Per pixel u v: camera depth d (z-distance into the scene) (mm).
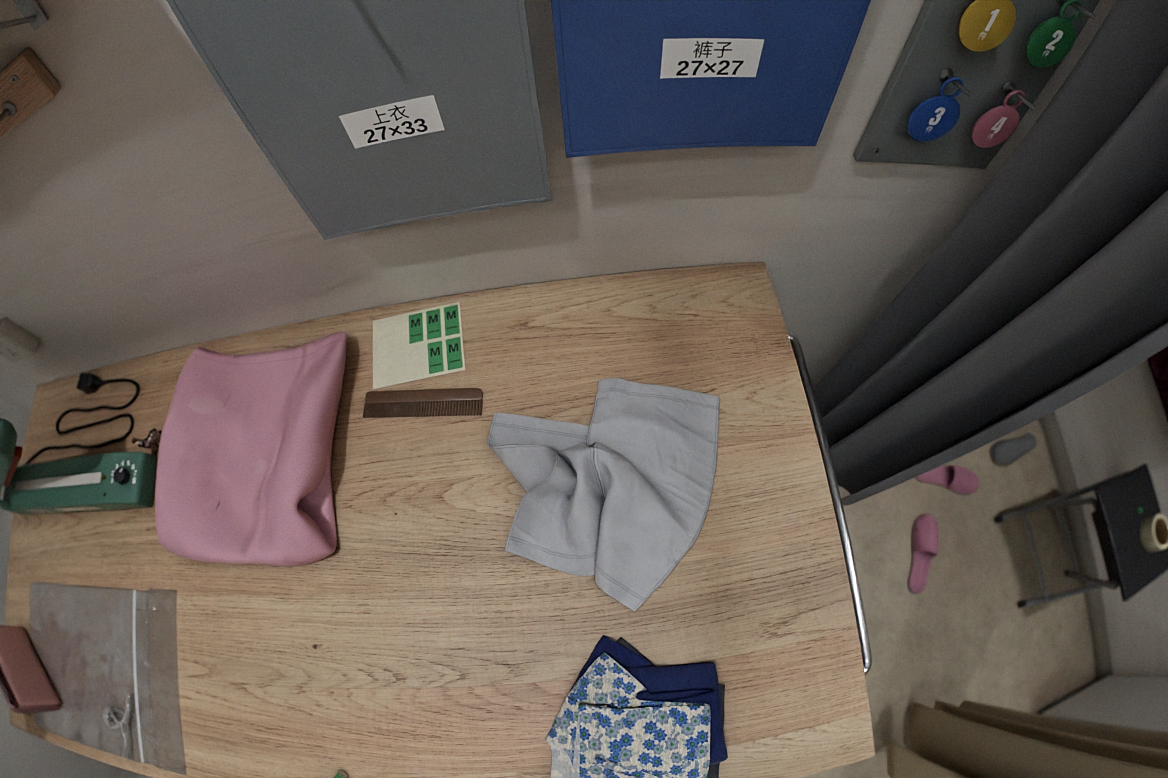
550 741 506
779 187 588
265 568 589
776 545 590
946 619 1281
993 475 1433
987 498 1407
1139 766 392
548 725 522
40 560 581
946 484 1416
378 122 391
